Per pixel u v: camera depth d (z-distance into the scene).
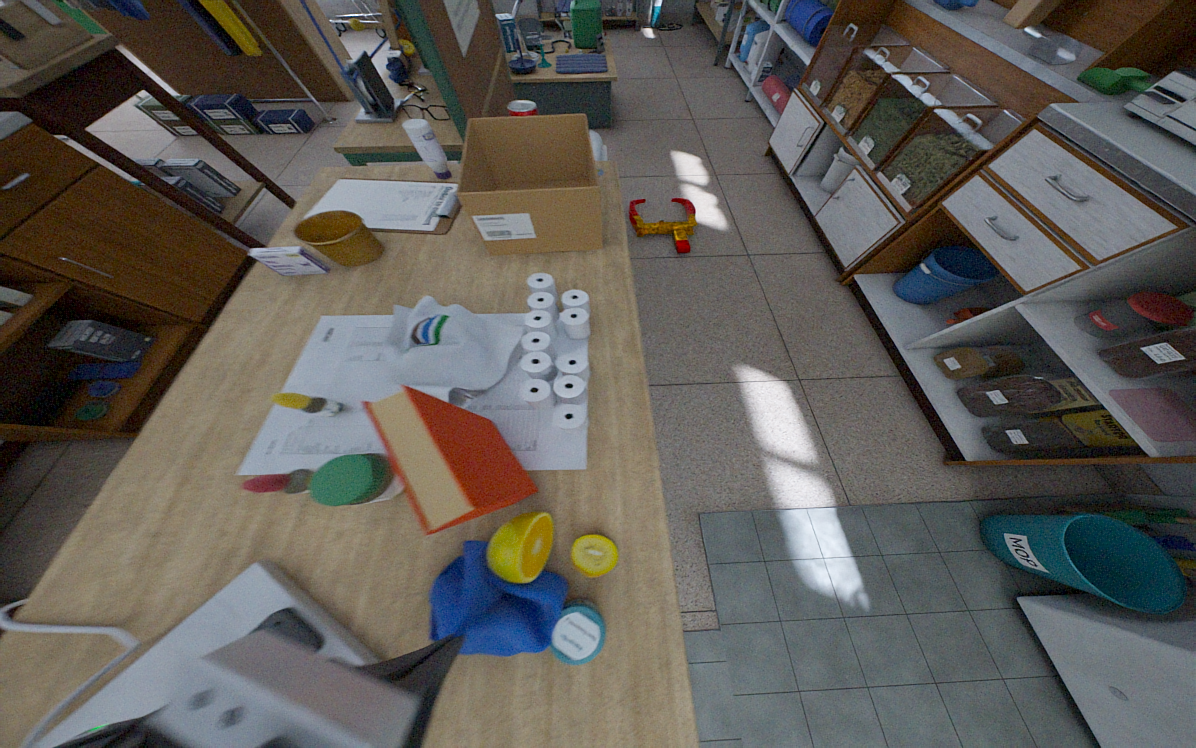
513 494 0.304
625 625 0.336
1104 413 1.036
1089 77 0.971
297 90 2.622
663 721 0.301
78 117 1.141
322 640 0.317
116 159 1.218
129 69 1.271
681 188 2.095
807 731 0.862
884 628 0.970
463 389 0.439
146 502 0.395
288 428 0.442
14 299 1.040
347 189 0.712
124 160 1.237
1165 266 0.808
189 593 0.350
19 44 1.031
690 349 1.473
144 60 2.397
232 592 0.338
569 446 0.430
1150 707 0.735
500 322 0.533
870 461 1.221
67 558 0.366
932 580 1.030
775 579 1.031
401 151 0.864
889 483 1.181
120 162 1.229
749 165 2.230
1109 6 1.102
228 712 0.115
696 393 1.363
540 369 0.426
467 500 0.216
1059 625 0.878
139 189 1.284
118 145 2.359
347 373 0.485
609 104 2.325
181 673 0.306
